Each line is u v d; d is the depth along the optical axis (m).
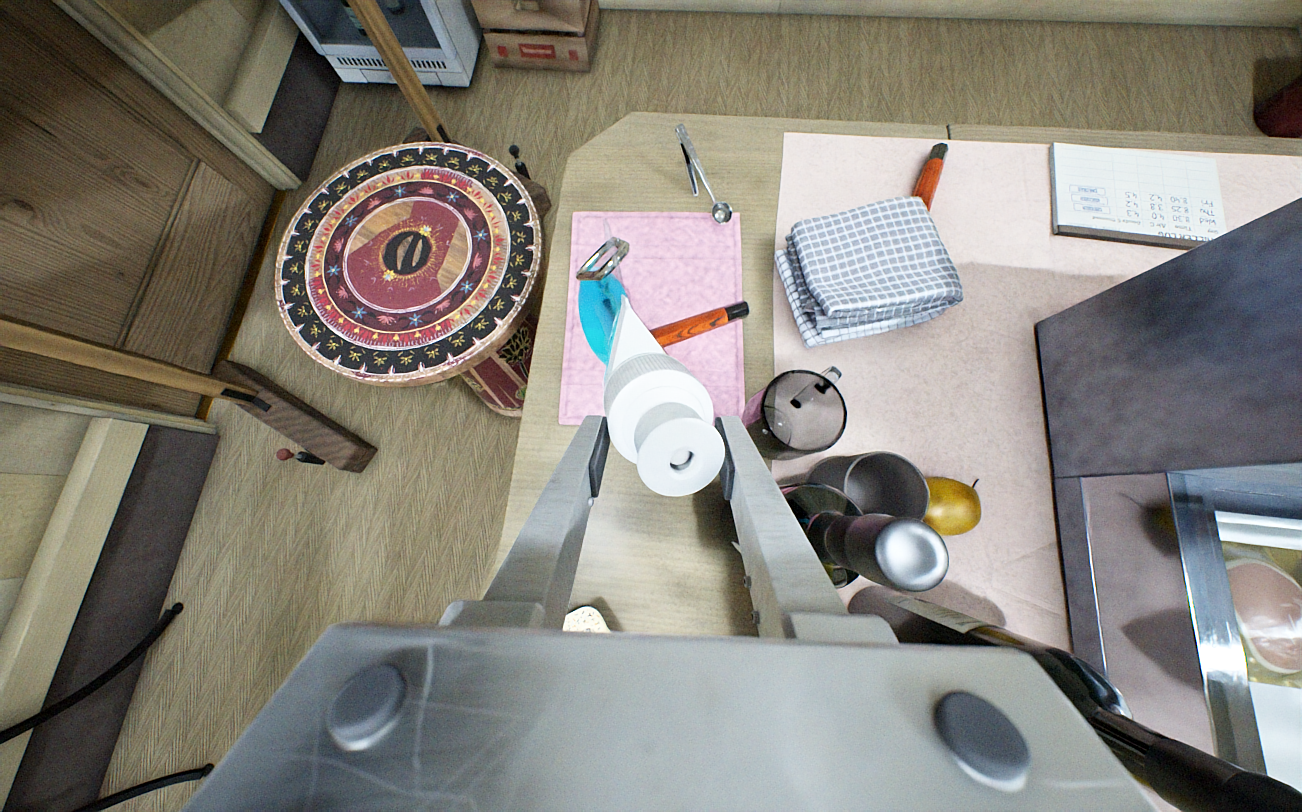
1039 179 0.535
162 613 1.159
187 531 1.206
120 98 1.048
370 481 1.219
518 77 1.548
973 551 0.437
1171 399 0.346
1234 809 0.155
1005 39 1.486
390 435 1.249
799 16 1.554
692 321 0.481
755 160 0.562
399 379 0.628
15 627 0.895
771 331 0.505
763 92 1.481
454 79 1.489
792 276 0.494
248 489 1.230
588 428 0.130
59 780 0.986
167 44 1.075
